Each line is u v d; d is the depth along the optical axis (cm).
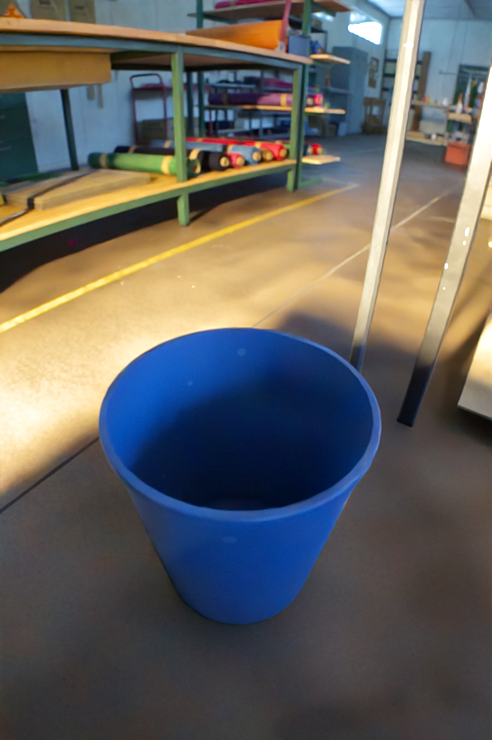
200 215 223.5
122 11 361.5
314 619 55.1
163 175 210.0
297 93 238.6
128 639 52.0
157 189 179.6
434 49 844.7
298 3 223.8
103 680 47.2
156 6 389.1
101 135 411.9
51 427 86.0
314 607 56.6
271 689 47.3
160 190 181.3
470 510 70.1
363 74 763.1
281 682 48.0
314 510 32.7
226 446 65.2
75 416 89.1
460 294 147.5
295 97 240.7
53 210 152.4
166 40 144.2
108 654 50.1
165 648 51.3
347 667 49.4
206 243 183.7
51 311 129.5
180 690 46.9
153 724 43.3
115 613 55.0
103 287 144.4
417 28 40.2
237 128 530.9
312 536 38.8
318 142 617.0
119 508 70.2
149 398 51.9
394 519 69.2
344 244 187.8
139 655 50.3
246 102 281.5
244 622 53.4
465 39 794.7
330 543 65.5
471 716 43.2
